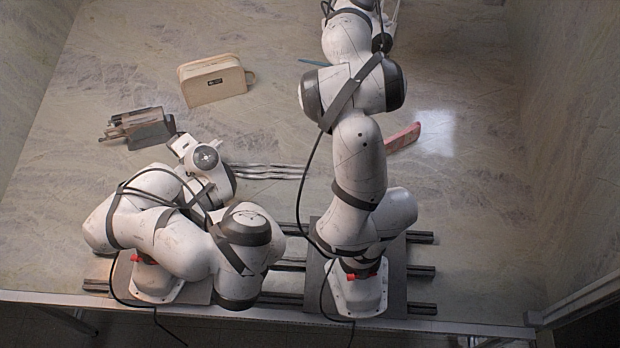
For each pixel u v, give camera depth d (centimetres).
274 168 166.0
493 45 191.1
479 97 179.5
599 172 121.6
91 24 197.3
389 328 141.6
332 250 111.1
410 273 145.7
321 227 112.2
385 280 138.3
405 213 113.7
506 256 151.2
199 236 101.9
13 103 163.7
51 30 182.9
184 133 147.9
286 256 148.4
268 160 167.5
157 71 185.9
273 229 112.4
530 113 166.5
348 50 100.0
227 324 228.7
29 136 172.5
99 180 164.2
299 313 143.7
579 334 182.5
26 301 145.7
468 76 184.1
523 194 161.1
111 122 168.6
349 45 99.7
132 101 179.4
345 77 96.7
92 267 150.2
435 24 196.4
